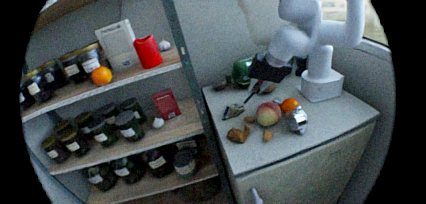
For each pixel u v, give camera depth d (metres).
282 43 0.438
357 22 0.383
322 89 0.577
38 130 0.717
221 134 0.577
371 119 0.465
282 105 0.565
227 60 0.899
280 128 0.536
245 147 0.506
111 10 0.677
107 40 0.567
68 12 0.615
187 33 0.792
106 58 0.646
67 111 0.855
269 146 0.487
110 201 0.843
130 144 0.721
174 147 1.104
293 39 0.422
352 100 0.552
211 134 0.718
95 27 0.695
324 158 0.499
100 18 0.682
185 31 0.786
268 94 0.714
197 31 0.797
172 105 0.791
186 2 0.725
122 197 0.854
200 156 0.988
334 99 0.583
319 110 0.557
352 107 0.524
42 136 0.734
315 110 0.563
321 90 0.580
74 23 0.665
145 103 0.929
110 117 0.791
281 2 0.418
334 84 0.565
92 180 0.832
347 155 0.533
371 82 0.532
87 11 0.655
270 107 0.527
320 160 0.499
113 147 0.729
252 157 0.470
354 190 0.723
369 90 0.550
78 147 0.689
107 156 0.685
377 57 0.480
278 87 0.741
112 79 0.557
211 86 0.902
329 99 0.590
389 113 0.472
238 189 0.492
